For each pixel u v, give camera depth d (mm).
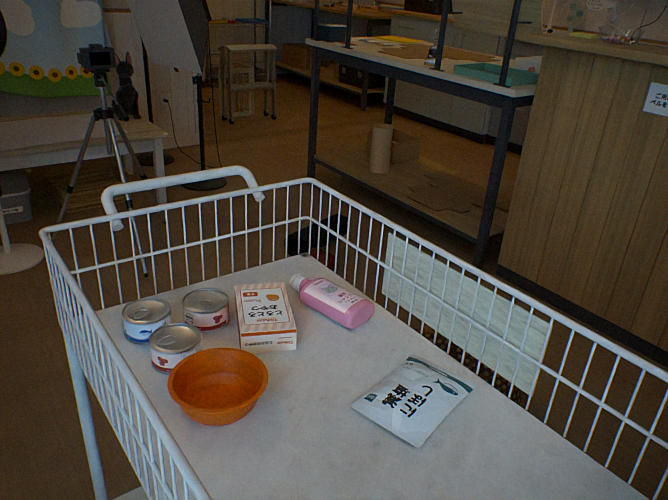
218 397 765
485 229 2373
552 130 2081
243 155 3718
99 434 1523
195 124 3792
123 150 2689
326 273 1091
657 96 1763
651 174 1834
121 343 859
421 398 760
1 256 2279
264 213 2901
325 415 751
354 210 3010
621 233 1960
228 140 3996
